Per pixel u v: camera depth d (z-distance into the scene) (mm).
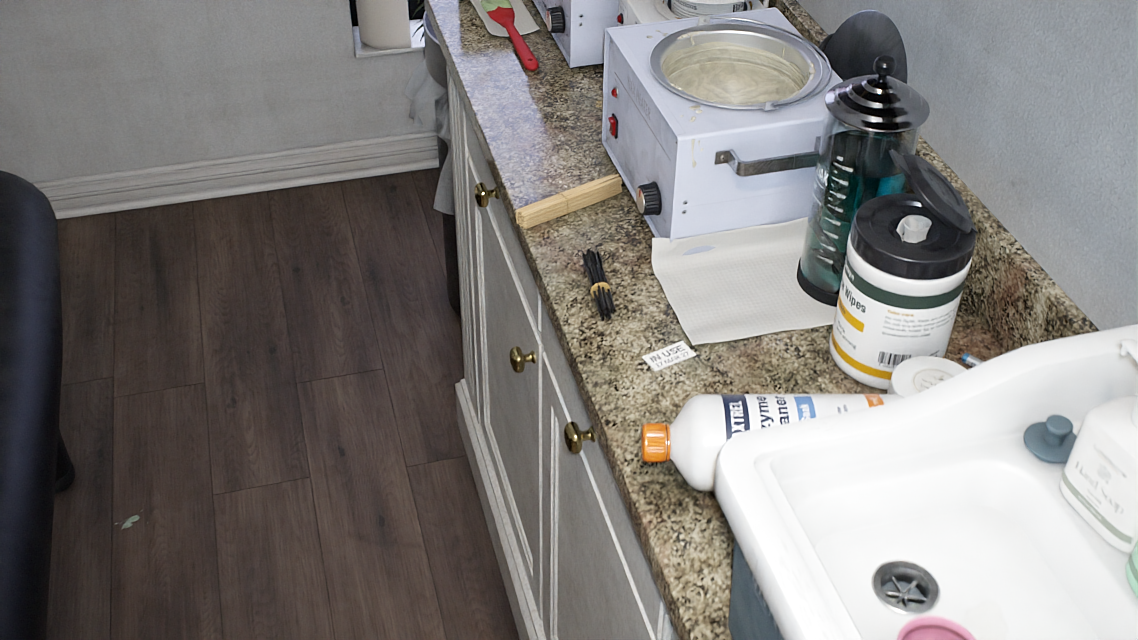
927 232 1176
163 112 2921
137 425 2459
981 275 1296
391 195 3084
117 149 2950
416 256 2893
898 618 869
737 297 1334
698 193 1325
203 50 2851
